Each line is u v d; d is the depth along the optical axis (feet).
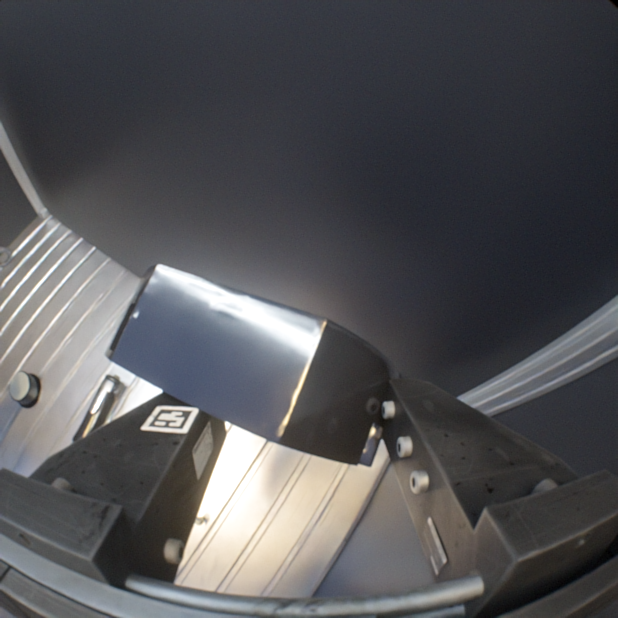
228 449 1.240
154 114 0.565
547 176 0.302
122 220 1.109
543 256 0.391
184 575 0.972
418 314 0.666
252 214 0.693
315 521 1.163
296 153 0.501
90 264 1.588
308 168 0.515
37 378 1.228
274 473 1.214
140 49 0.421
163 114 0.555
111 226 1.228
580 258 0.348
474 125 0.314
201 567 0.976
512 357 0.594
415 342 0.751
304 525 1.119
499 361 0.629
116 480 0.177
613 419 0.300
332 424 0.296
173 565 0.175
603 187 0.255
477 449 0.217
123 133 0.667
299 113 0.432
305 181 0.543
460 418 0.268
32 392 1.148
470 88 0.278
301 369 0.290
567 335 0.447
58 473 0.169
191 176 0.688
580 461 0.328
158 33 0.379
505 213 0.383
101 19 0.367
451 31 0.231
